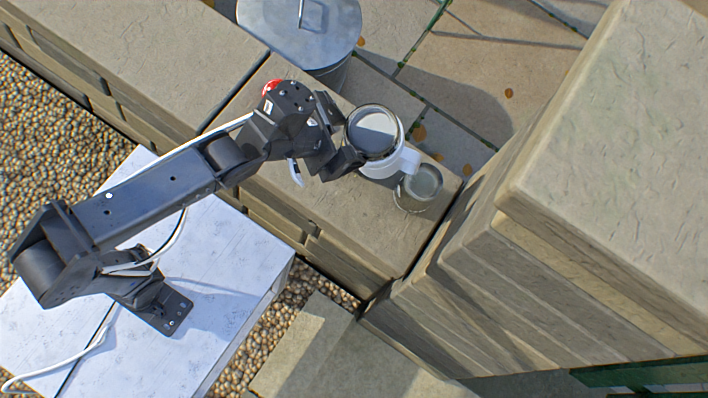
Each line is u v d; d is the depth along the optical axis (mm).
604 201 622
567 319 866
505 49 2099
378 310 1443
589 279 729
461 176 1911
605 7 2239
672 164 651
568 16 2195
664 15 718
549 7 2194
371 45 2011
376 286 1474
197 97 1242
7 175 1577
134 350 1070
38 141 1620
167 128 1422
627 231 615
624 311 743
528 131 956
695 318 613
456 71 2035
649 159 648
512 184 621
